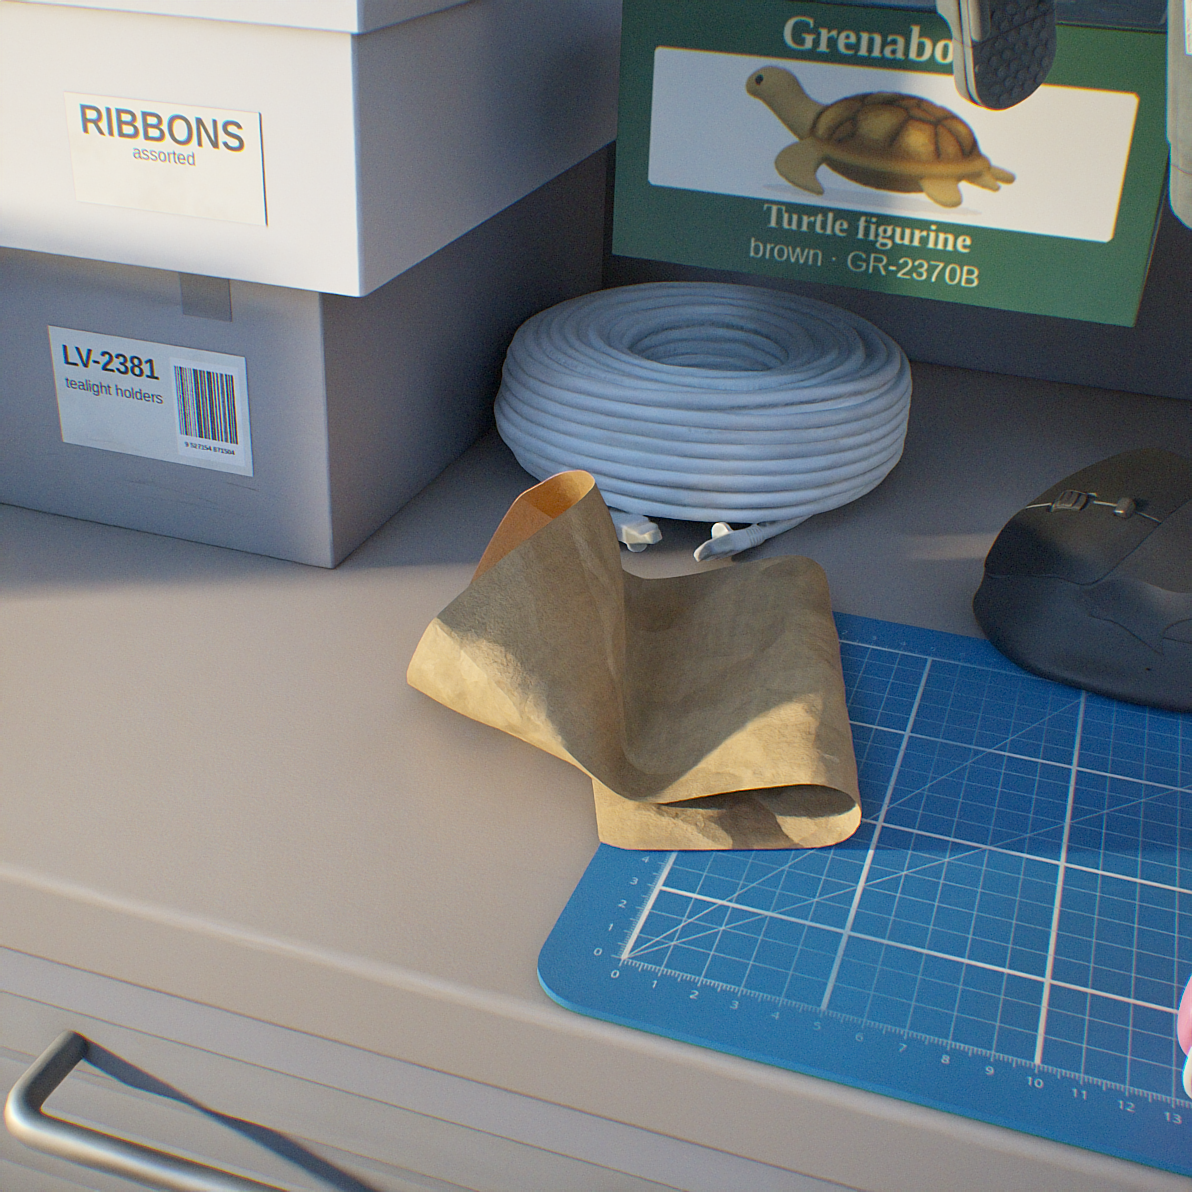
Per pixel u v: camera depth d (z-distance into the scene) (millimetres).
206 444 569
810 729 450
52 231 532
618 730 461
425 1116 431
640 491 598
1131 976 392
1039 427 730
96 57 499
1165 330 758
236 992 407
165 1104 473
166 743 472
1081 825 448
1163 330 758
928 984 386
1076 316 521
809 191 534
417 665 470
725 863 426
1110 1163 343
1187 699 496
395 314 585
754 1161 376
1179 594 499
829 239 539
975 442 710
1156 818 452
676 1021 372
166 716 485
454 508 627
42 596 550
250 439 561
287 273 511
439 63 530
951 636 543
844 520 631
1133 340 765
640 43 533
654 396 584
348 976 392
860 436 608
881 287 539
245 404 555
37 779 453
